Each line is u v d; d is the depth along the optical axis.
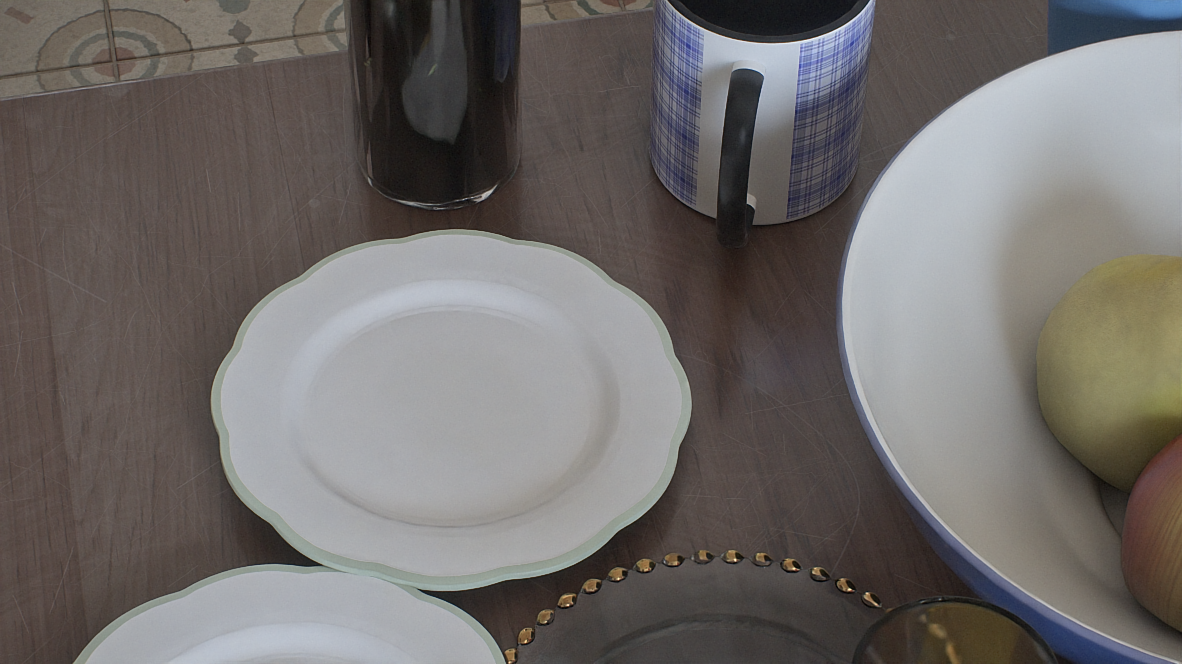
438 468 1.009
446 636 0.949
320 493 0.991
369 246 1.072
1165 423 0.957
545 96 1.148
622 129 1.136
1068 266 1.038
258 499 0.986
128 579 0.988
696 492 1.015
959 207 1.021
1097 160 1.046
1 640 0.970
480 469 1.009
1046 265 1.035
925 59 1.164
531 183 1.116
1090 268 1.040
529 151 1.127
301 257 1.089
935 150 1.005
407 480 1.005
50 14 2.304
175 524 1.004
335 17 2.305
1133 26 1.054
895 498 1.014
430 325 1.056
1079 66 1.030
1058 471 0.998
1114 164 1.048
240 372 1.027
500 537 0.978
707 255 1.091
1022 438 1.002
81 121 1.136
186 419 1.035
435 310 1.062
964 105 1.010
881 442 0.906
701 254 1.091
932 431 0.976
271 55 2.275
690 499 1.013
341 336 1.050
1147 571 0.931
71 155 1.124
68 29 2.293
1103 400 0.963
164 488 1.014
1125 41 1.032
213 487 1.015
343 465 1.009
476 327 1.056
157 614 0.962
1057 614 0.863
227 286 1.078
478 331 1.055
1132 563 0.939
